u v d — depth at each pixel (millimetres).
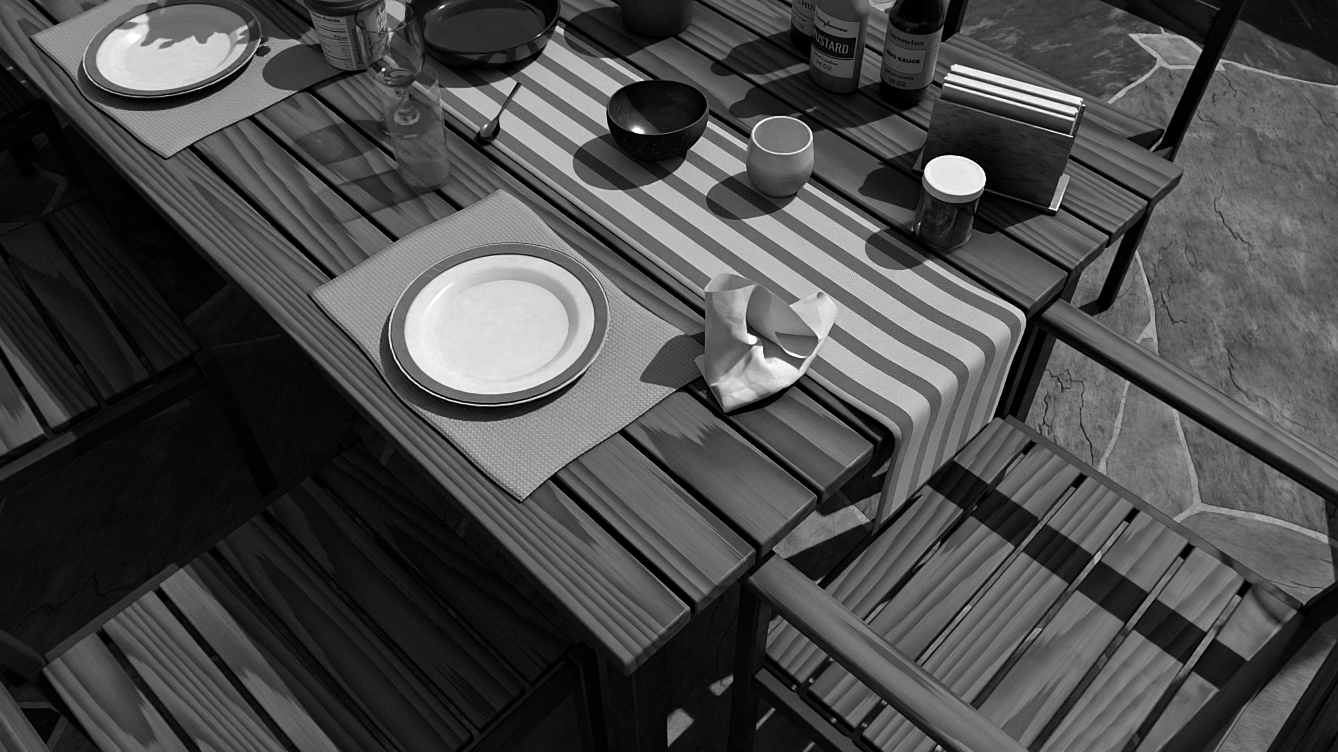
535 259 1357
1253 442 1307
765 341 1271
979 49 2166
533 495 1167
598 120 1551
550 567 1114
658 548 1127
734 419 1228
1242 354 2261
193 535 2001
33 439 1590
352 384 1260
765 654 1382
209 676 1362
